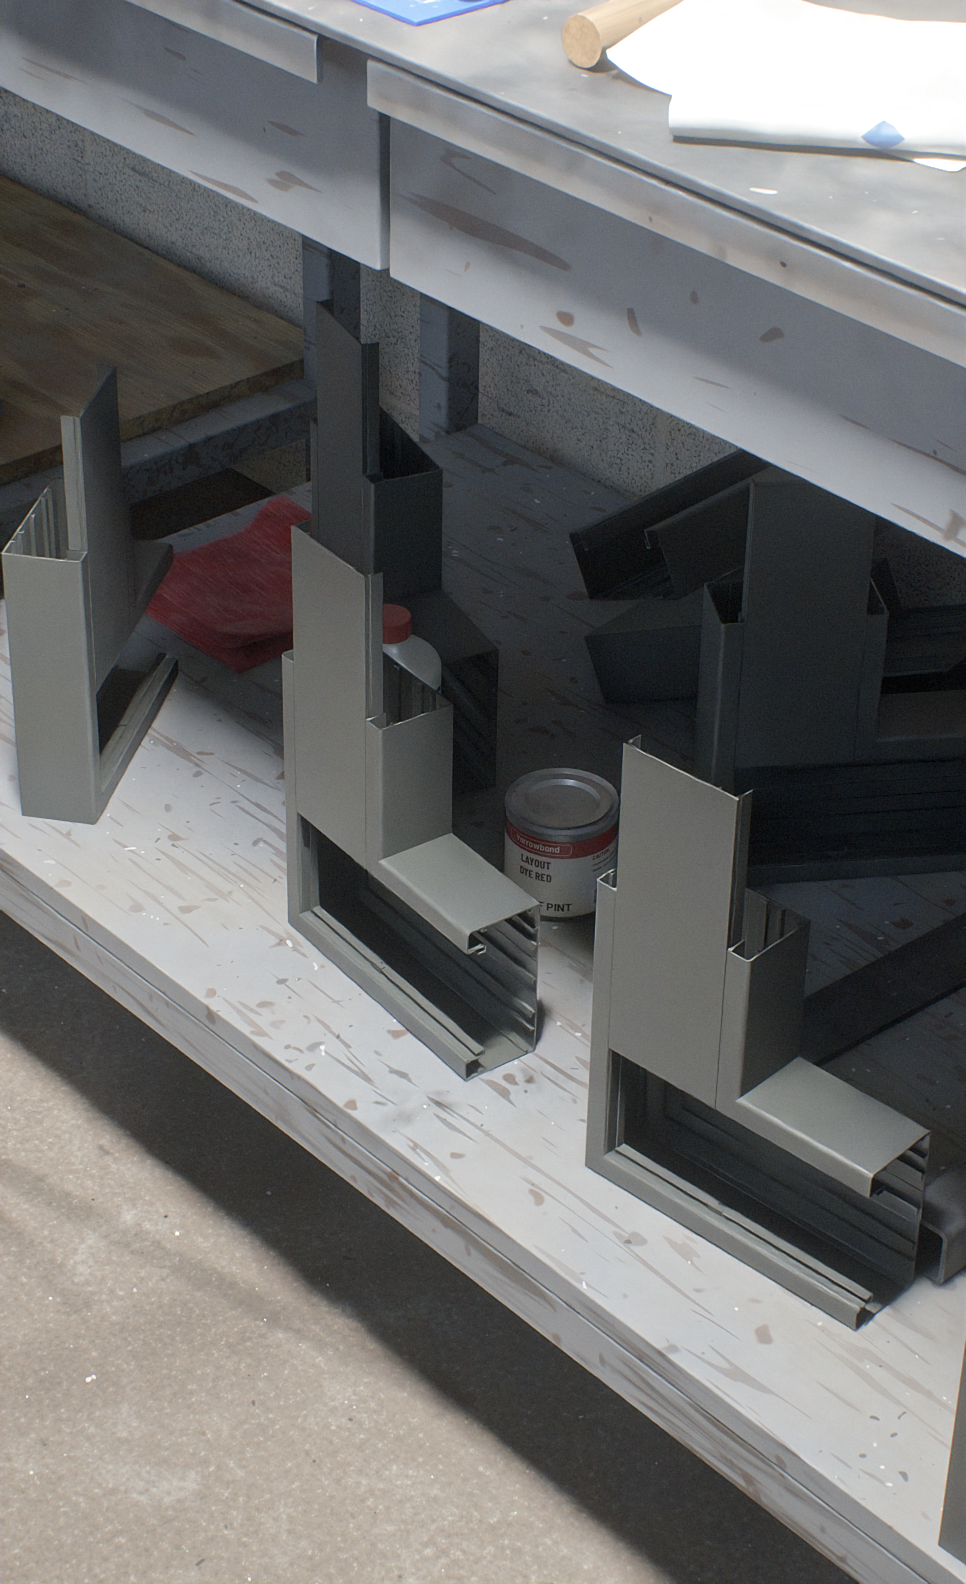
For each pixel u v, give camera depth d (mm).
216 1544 1847
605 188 1339
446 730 1855
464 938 1813
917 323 1226
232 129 1579
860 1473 1601
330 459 2148
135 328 2774
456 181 1456
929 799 2095
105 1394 1951
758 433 1358
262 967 1964
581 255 1406
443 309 2548
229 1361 1978
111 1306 2019
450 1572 1831
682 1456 1914
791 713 1977
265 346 2747
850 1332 1690
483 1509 1874
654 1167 1775
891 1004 1931
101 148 3008
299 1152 2154
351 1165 1862
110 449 2023
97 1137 2164
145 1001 1991
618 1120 1777
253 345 2748
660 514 2359
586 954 1981
